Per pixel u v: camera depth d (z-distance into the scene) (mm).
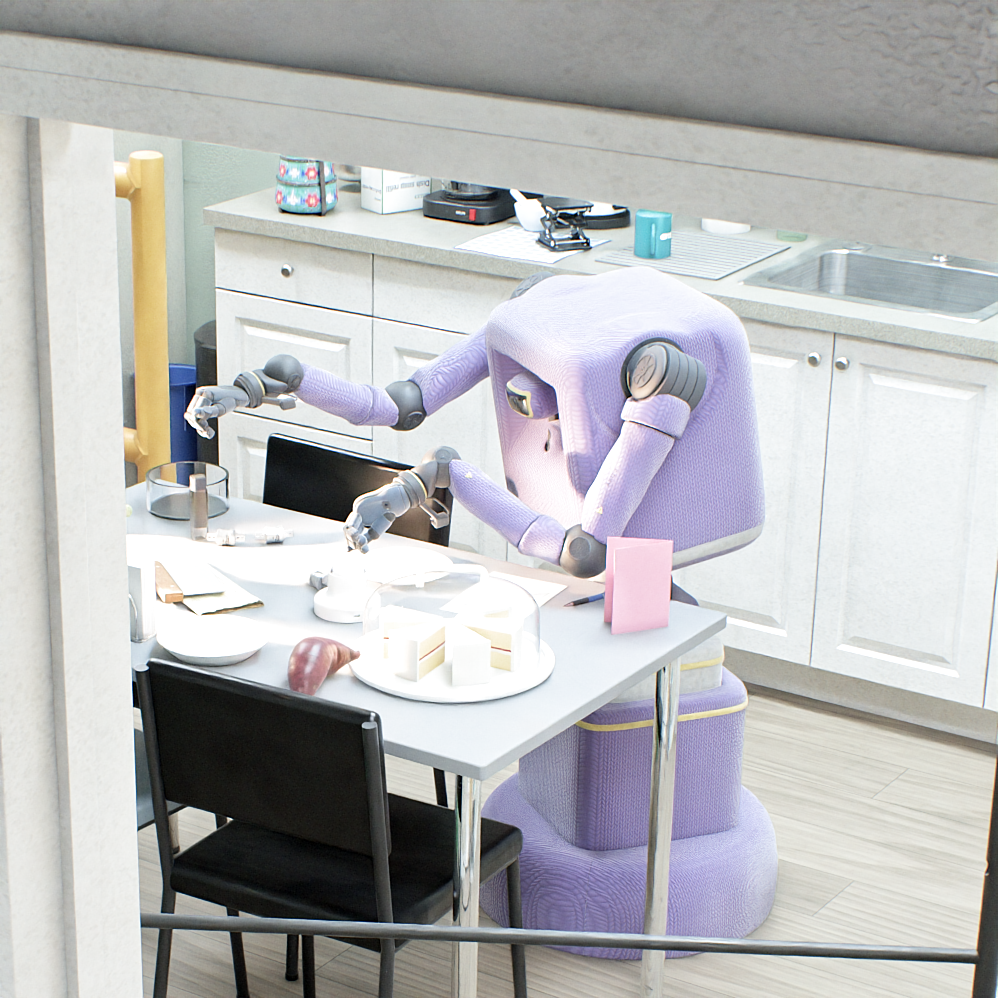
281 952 4949
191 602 4498
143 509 4956
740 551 5909
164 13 1624
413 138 1536
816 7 1383
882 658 5793
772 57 1406
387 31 1537
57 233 1807
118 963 2081
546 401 4658
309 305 6377
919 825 5444
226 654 4271
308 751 3955
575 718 4123
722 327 4568
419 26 1524
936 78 1359
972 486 5547
